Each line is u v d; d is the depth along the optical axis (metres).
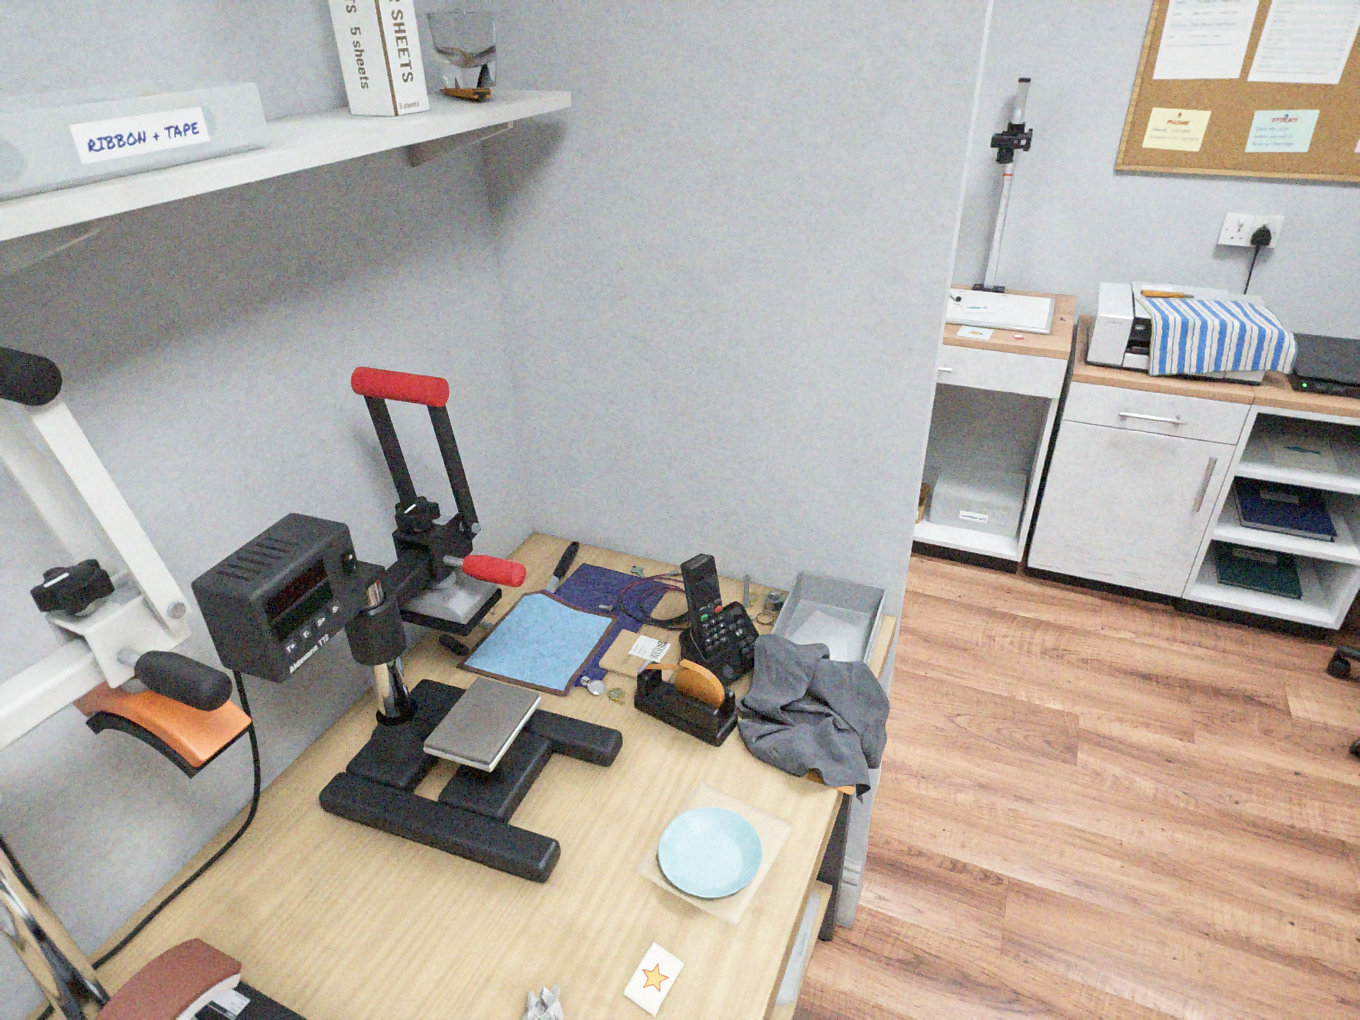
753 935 0.896
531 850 0.948
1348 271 2.457
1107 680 2.380
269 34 0.887
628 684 1.223
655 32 1.064
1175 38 2.343
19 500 0.750
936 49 0.954
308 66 0.939
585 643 1.289
